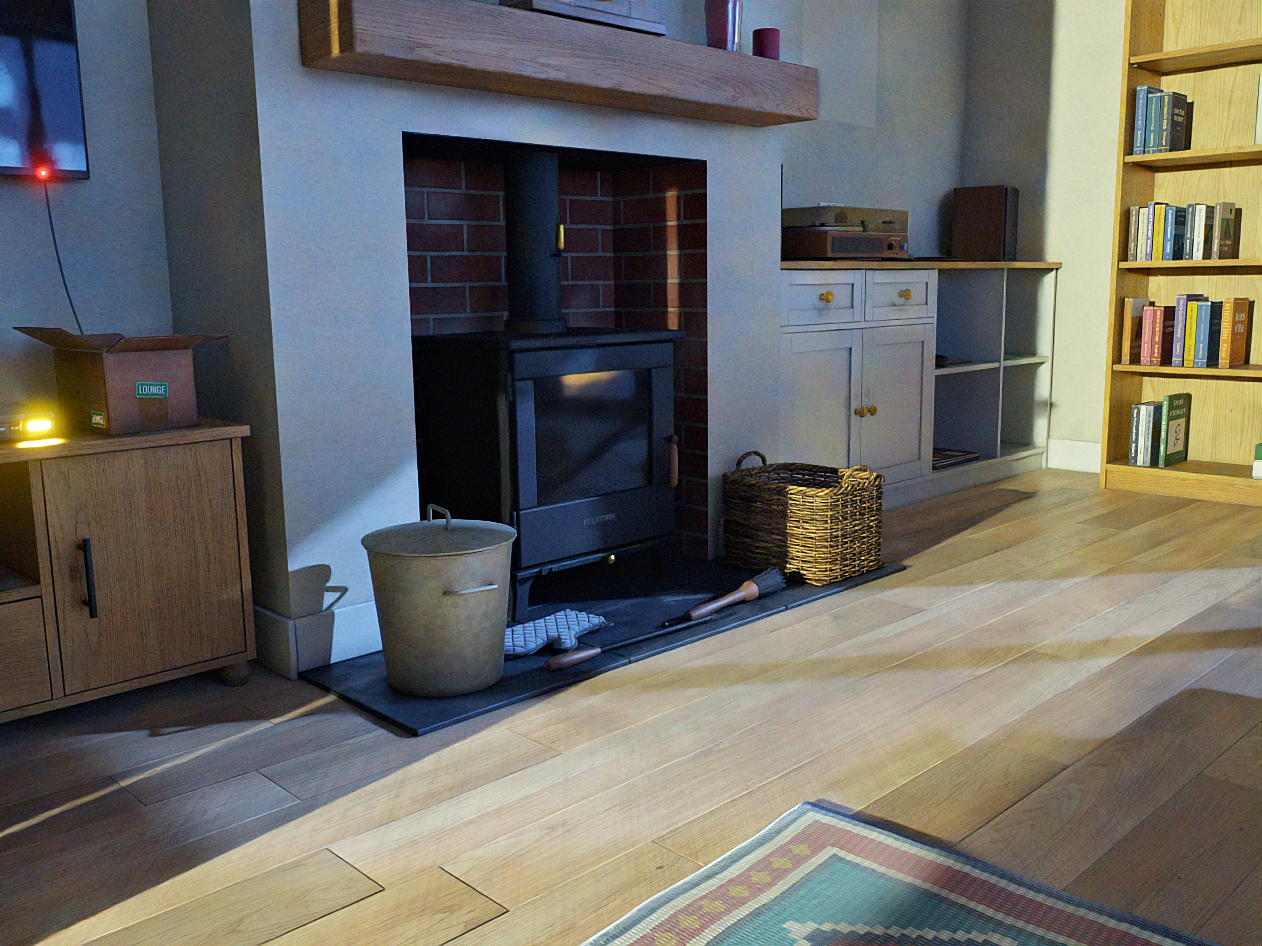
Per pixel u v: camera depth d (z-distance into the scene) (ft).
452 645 6.561
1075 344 14.059
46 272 7.212
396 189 7.258
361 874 4.729
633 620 8.092
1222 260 11.820
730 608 8.352
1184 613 8.191
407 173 8.613
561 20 7.265
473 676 6.674
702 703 6.589
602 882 4.637
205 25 6.893
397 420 7.451
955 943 4.141
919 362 12.110
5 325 7.080
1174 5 12.677
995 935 4.187
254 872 4.759
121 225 7.503
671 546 10.131
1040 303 14.198
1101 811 5.185
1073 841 4.915
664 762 5.789
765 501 9.681
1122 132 12.361
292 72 6.681
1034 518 11.482
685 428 9.821
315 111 6.810
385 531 6.823
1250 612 8.188
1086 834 4.974
